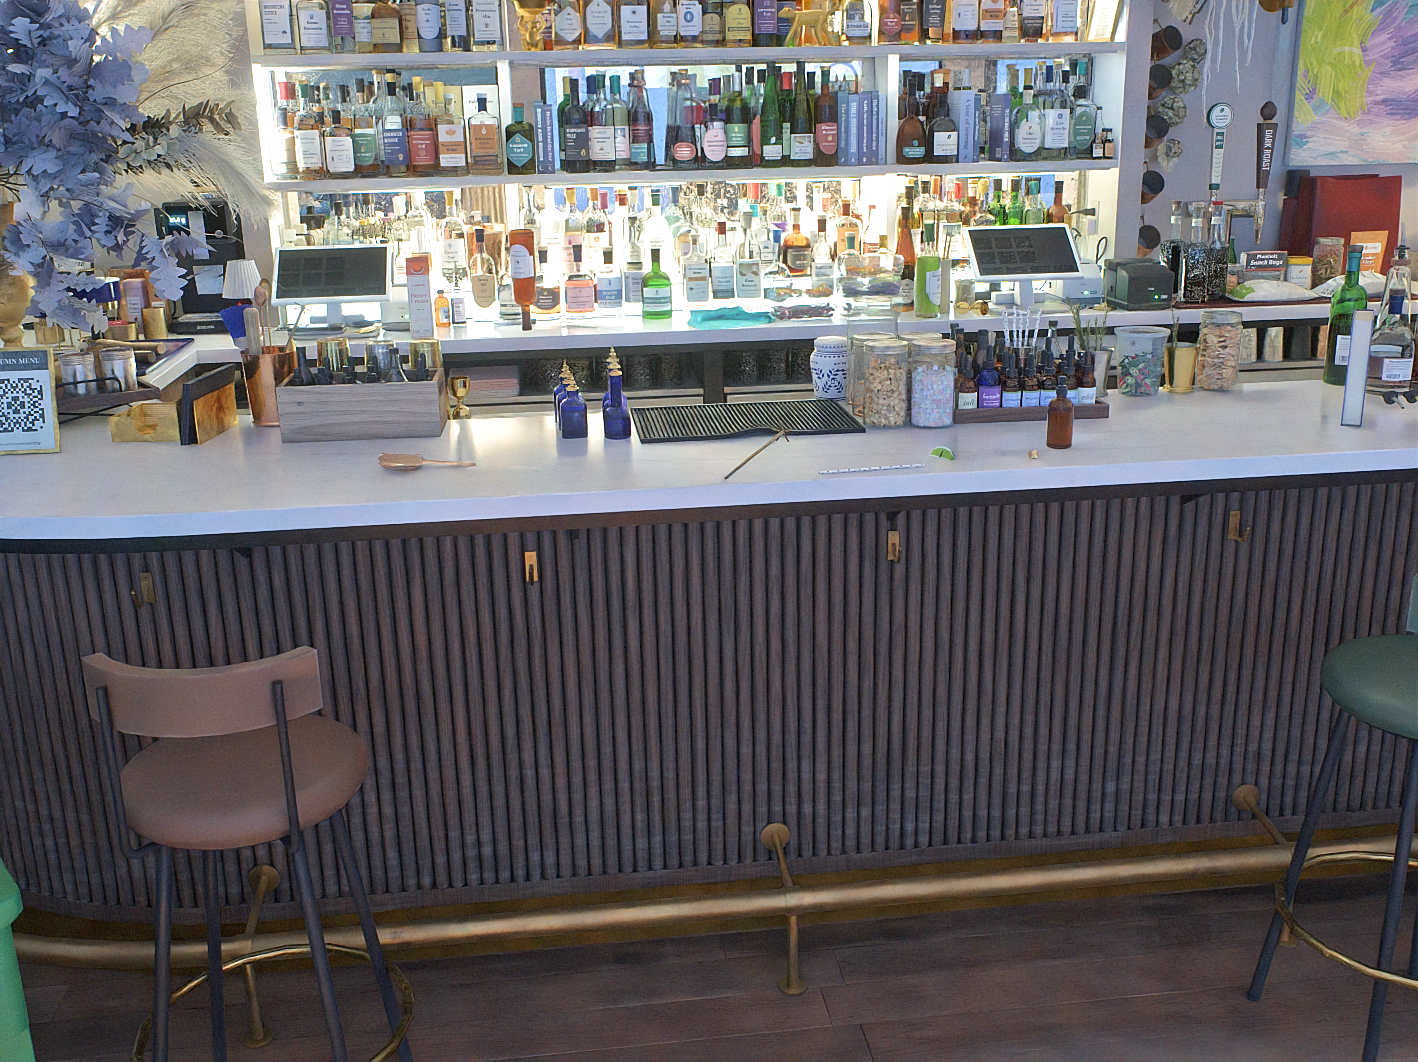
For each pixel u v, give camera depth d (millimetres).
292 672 1944
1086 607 2871
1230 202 4748
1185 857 2811
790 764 2876
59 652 2670
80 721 2703
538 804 2844
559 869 2885
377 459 2660
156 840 1998
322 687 2699
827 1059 2576
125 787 2055
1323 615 2936
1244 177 4957
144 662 2658
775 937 2959
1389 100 4899
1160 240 4686
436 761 2777
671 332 4150
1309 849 2837
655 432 2822
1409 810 2299
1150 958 2858
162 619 2625
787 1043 2622
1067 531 2806
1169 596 2876
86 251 3609
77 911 2848
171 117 3777
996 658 2874
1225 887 3112
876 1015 2697
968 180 4700
